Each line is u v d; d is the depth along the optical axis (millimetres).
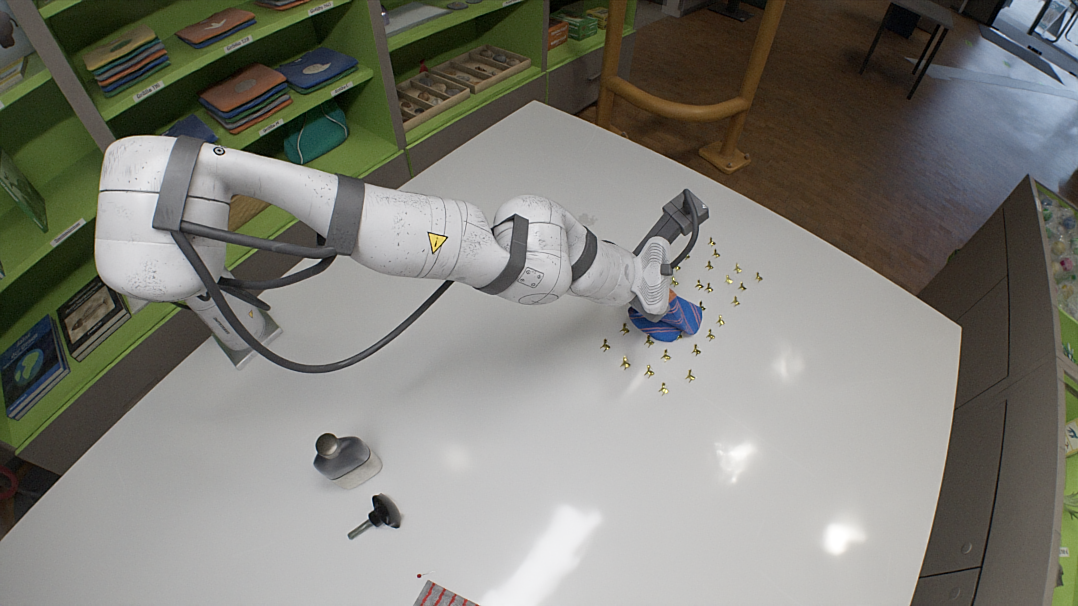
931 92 3358
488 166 1084
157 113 1167
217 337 767
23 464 1222
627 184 1055
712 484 653
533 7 1779
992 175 2577
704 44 3352
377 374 755
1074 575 457
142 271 219
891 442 681
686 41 3360
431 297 439
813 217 2116
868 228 2095
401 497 636
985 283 1026
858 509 616
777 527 609
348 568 569
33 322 1097
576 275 469
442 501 636
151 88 861
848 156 2490
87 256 1185
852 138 2631
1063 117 3743
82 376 1017
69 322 1070
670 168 1100
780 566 574
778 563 577
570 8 2378
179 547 556
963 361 959
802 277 903
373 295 852
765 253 940
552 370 768
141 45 837
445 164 1088
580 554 595
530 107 1252
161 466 629
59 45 664
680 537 607
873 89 3182
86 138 1012
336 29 1360
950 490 730
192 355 759
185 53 952
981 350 894
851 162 2452
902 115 2951
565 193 1030
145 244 218
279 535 587
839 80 3197
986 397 780
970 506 639
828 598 539
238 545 571
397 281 873
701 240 955
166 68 903
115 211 210
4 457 1143
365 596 548
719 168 2291
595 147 1140
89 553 524
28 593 462
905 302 871
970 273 1155
